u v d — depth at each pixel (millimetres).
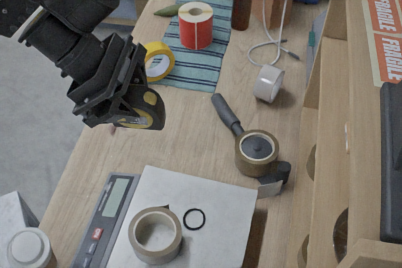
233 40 1266
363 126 468
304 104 1075
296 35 1287
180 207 855
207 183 891
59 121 2216
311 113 1069
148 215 796
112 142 1028
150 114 533
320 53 932
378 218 396
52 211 909
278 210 920
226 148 1021
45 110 2263
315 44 1097
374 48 551
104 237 824
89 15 423
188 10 1184
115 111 490
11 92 2347
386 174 406
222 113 1042
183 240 811
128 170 979
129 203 867
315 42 1102
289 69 1192
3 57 2535
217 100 1067
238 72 1181
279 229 891
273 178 958
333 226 616
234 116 1029
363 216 398
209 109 1096
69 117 2233
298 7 1380
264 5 1267
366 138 457
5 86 2377
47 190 1955
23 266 714
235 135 1046
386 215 377
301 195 923
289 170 905
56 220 895
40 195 1937
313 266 578
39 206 1900
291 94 1133
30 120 2218
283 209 921
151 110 526
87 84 462
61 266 831
